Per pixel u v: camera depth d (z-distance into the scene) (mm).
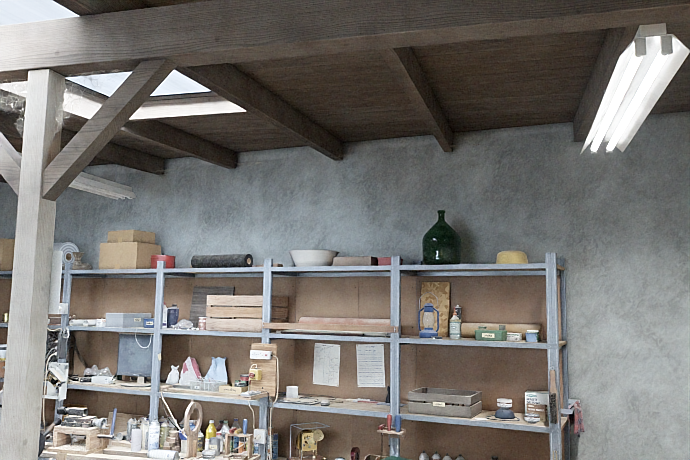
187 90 3525
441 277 4401
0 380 5511
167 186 5565
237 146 5032
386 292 4559
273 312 4648
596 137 2818
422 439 4323
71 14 2456
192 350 5210
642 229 3931
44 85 2041
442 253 4450
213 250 5277
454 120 4142
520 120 4146
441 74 3141
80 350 5726
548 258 3712
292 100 3631
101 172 5918
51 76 2056
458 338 4131
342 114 3971
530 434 4036
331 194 4874
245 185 5219
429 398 3966
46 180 2006
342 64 2982
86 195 5965
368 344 4568
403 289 4507
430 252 4487
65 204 6067
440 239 4468
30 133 2032
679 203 3862
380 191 4705
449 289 4344
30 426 1940
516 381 4110
